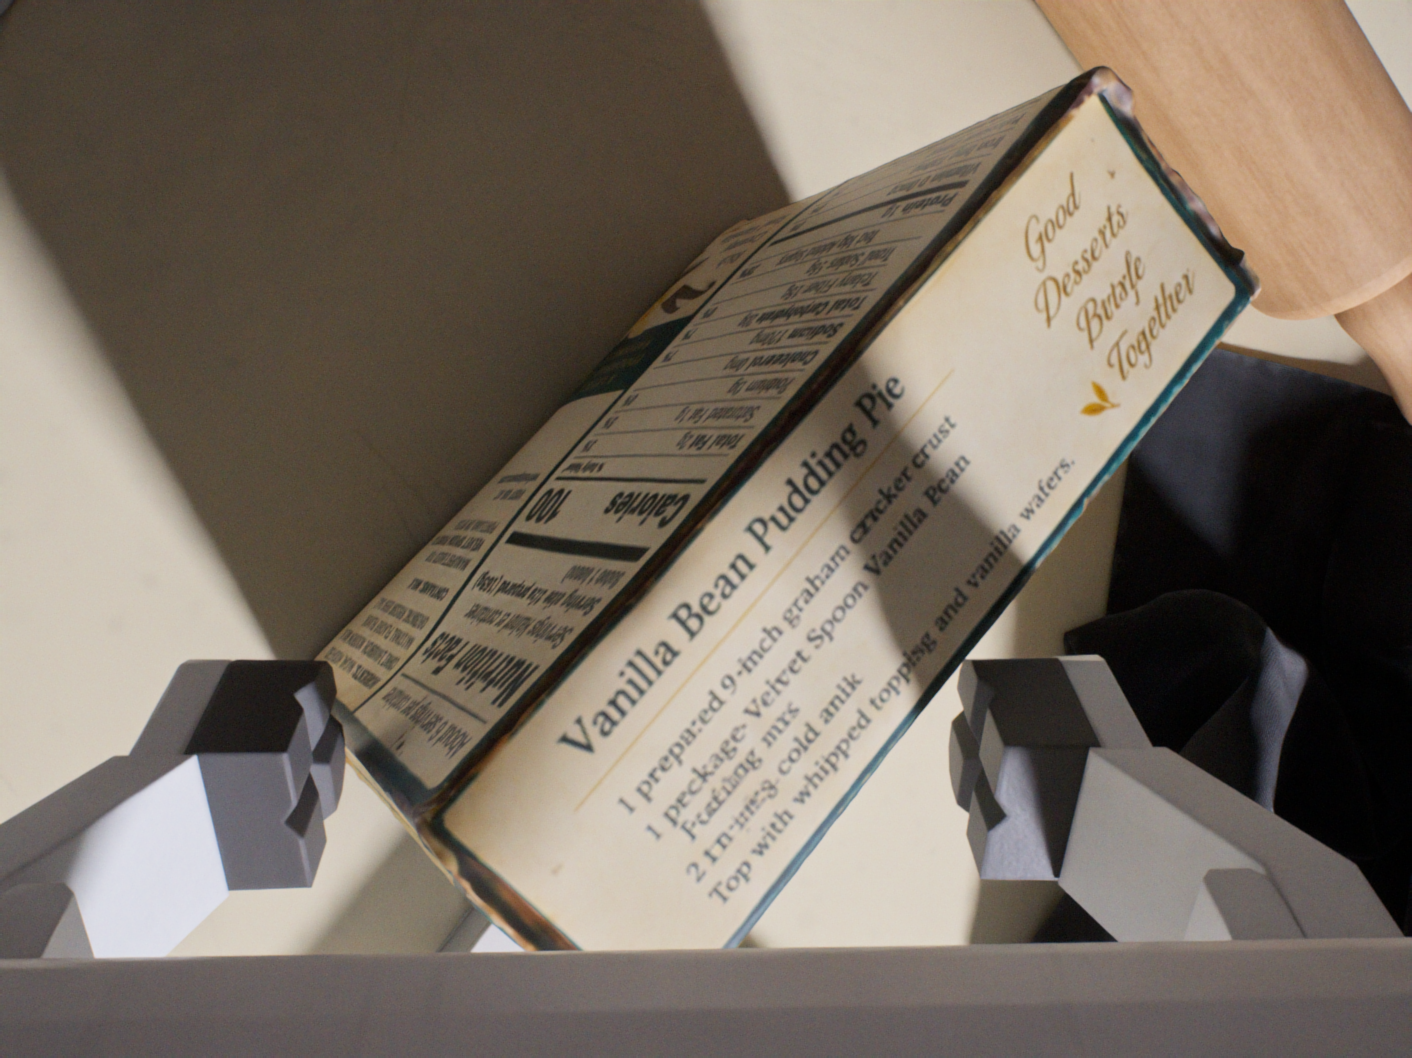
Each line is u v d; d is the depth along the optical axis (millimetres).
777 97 215
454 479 194
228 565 180
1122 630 245
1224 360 262
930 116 229
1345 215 225
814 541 120
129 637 175
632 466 139
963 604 127
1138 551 254
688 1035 78
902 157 166
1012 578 130
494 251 195
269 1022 78
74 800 107
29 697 169
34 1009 78
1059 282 133
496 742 107
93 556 172
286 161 181
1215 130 221
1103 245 136
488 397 195
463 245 193
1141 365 137
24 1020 77
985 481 129
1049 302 133
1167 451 256
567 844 109
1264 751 228
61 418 170
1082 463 134
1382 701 270
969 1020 79
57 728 171
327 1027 77
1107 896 120
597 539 130
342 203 185
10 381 167
